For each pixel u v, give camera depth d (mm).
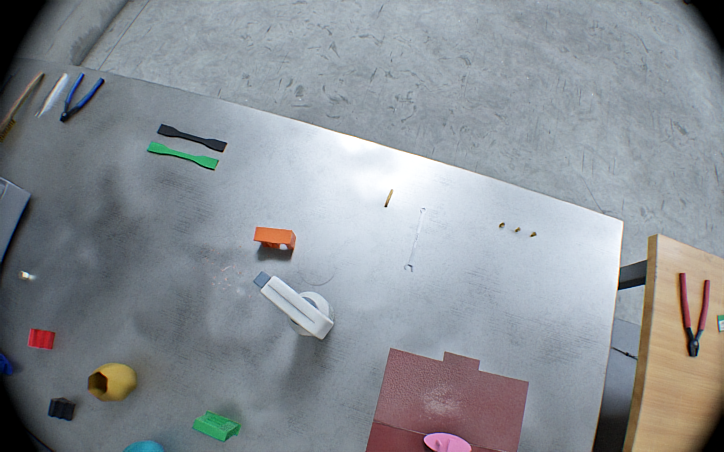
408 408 524
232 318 556
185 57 1658
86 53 1655
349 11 1769
